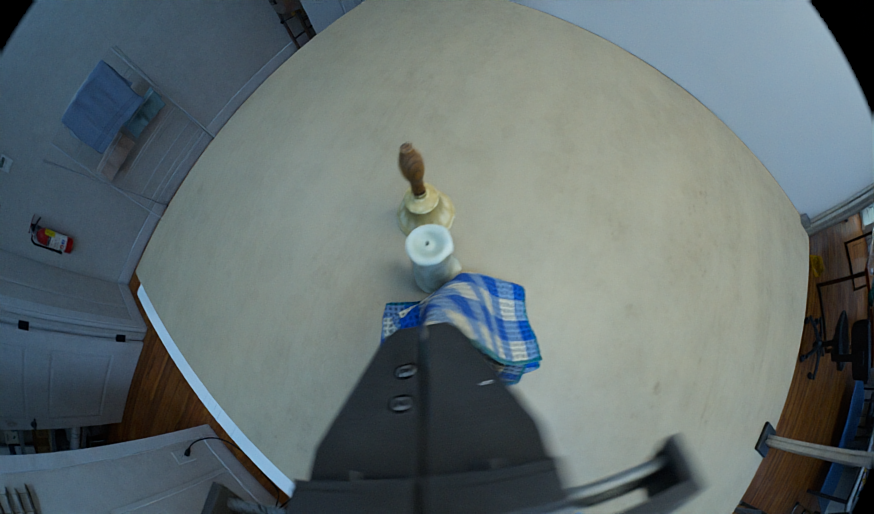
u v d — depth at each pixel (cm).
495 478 6.0
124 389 143.3
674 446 5.4
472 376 9.8
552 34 45.3
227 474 114.9
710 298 32.7
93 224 114.8
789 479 62.6
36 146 44.2
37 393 60.4
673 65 36.5
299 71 51.5
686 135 37.6
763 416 26.1
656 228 36.0
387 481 6.4
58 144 61.0
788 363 26.2
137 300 160.3
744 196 33.7
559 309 36.4
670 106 39.0
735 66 22.8
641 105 39.8
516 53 44.9
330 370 39.0
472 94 44.0
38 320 62.1
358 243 41.6
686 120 38.0
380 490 6.2
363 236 41.7
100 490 45.6
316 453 8.1
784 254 29.8
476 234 39.5
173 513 69.0
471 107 43.4
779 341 27.8
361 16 53.5
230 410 40.0
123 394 143.2
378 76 47.5
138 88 95.5
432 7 51.0
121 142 97.0
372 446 8.1
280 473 37.5
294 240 43.2
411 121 44.3
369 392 10.1
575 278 36.7
